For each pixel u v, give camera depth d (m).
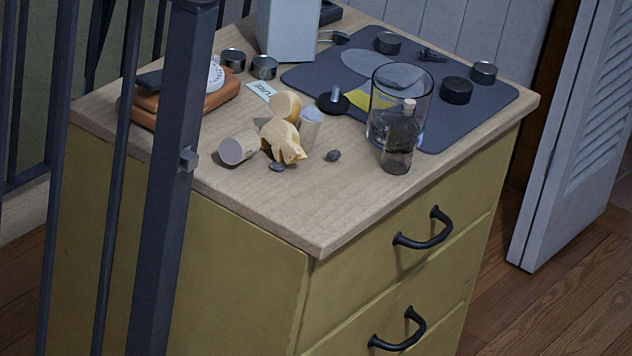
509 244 3.173
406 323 2.321
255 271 1.994
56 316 2.273
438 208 2.212
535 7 3.157
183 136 1.892
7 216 3.005
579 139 2.939
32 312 2.787
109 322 2.206
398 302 2.255
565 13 3.121
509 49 3.230
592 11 2.788
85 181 2.127
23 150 4.304
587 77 2.843
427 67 2.312
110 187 2.017
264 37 2.256
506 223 3.235
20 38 2.784
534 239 3.043
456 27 3.288
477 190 2.315
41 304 2.192
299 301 1.973
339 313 2.092
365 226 1.984
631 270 3.157
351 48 2.328
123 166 2.000
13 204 3.040
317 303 2.017
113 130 2.060
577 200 3.104
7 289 2.830
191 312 2.095
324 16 2.369
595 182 3.150
